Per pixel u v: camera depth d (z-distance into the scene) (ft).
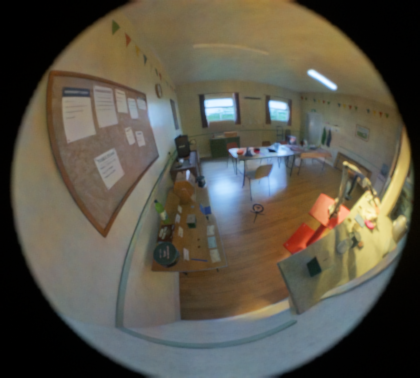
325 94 6.811
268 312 1.554
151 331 0.700
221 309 2.483
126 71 1.605
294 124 14.355
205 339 0.661
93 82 0.701
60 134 0.447
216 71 7.800
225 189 8.730
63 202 0.588
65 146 0.589
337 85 3.480
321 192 6.616
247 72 7.875
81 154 0.936
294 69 4.849
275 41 2.114
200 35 2.321
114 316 0.479
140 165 2.990
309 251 1.502
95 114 1.088
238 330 0.909
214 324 1.599
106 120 1.439
